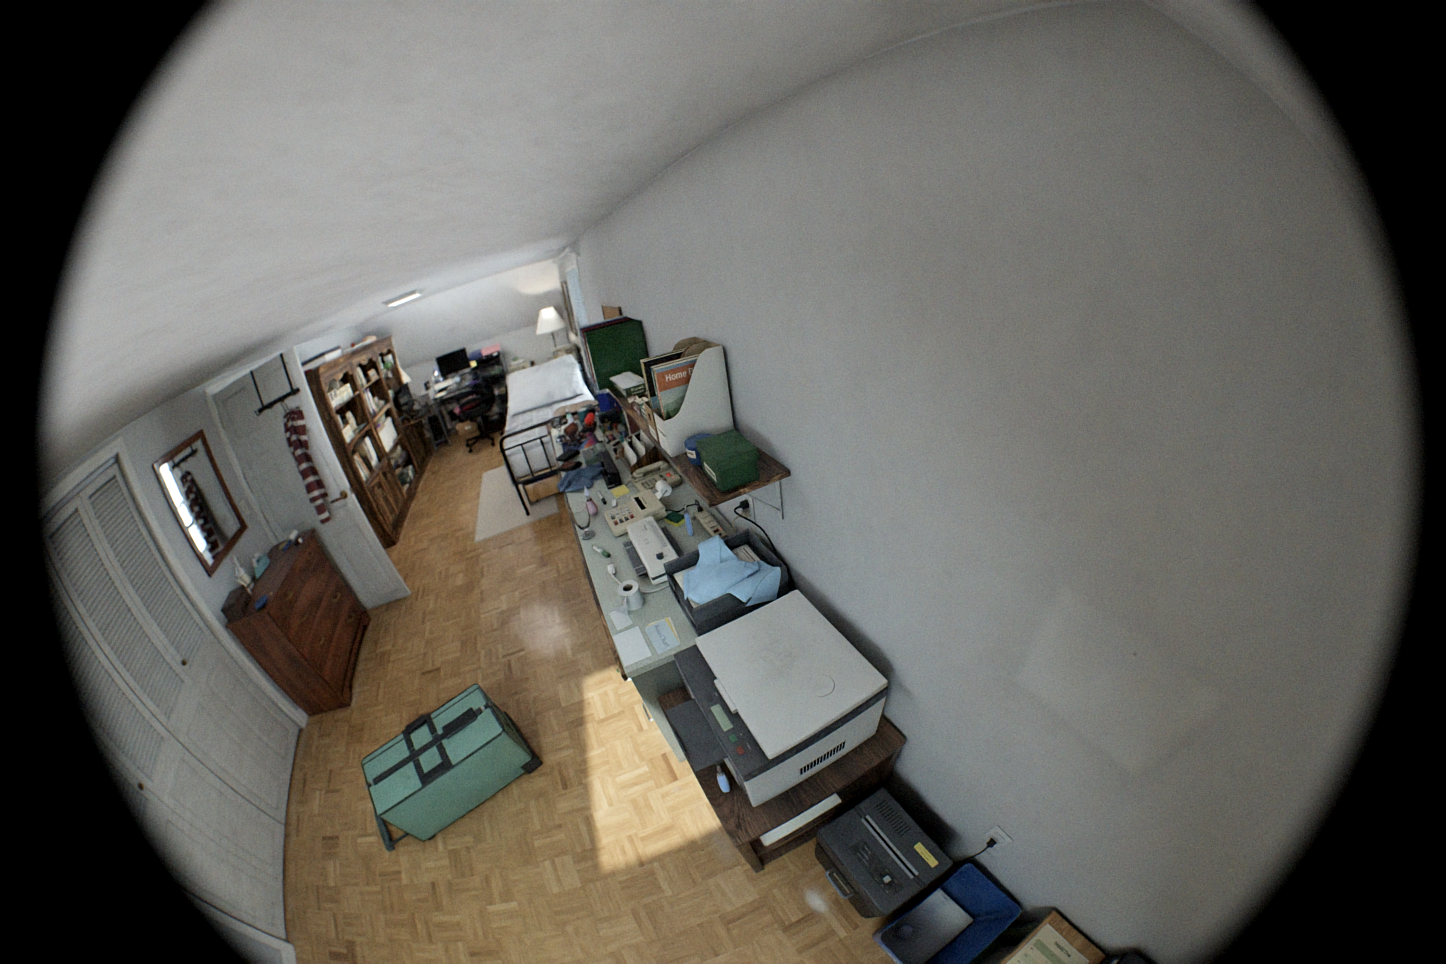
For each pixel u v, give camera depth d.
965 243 0.471
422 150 0.471
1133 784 0.339
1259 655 0.181
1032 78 0.268
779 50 0.429
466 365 5.438
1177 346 0.263
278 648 1.323
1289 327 0.130
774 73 0.517
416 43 0.201
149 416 0.721
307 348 2.803
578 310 4.695
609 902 0.959
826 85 0.536
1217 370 0.225
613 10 0.273
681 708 0.995
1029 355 0.448
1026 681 0.568
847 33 0.369
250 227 0.327
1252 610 0.200
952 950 0.580
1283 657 0.145
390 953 0.472
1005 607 0.593
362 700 1.709
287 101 0.152
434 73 0.273
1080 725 0.458
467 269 2.869
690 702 1.010
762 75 0.524
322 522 1.935
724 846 1.175
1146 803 0.304
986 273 0.462
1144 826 0.293
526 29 0.262
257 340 1.252
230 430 1.496
